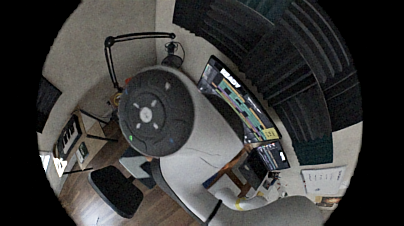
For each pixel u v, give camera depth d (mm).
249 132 526
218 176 648
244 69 428
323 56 93
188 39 558
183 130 62
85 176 636
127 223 619
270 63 316
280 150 489
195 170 112
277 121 484
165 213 929
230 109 119
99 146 757
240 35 319
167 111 59
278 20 148
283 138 504
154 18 544
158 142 61
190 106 61
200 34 433
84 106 563
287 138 474
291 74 267
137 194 492
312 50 128
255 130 477
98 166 830
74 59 210
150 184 704
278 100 375
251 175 575
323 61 104
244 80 505
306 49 141
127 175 978
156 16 524
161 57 979
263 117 387
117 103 585
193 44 567
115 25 335
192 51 623
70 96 330
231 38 347
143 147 63
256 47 310
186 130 63
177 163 116
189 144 70
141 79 58
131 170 690
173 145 63
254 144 803
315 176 306
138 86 57
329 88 132
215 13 291
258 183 569
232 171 683
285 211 53
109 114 1046
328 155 180
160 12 468
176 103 58
